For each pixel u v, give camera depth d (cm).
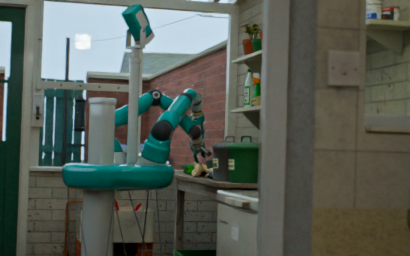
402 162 198.2
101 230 375.5
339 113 194.4
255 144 393.8
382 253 196.3
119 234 509.2
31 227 534.4
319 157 192.9
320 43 193.7
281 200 211.4
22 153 534.1
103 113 379.0
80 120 535.5
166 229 556.7
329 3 194.5
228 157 410.1
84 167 372.0
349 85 194.3
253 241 321.0
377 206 196.3
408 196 198.4
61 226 539.2
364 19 196.7
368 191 195.8
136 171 368.7
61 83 535.2
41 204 536.4
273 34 211.9
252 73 504.8
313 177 192.4
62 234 539.3
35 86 534.5
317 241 192.3
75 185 375.9
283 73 212.3
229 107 571.5
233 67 572.9
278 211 211.1
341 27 195.1
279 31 212.3
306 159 197.2
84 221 381.0
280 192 211.3
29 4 537.6
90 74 943.7
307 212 195.2
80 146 943.6
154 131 385.8
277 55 212.0
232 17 573.6
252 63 497.8
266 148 210.7
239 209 344.1
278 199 211.2
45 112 938.8
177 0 563.5
